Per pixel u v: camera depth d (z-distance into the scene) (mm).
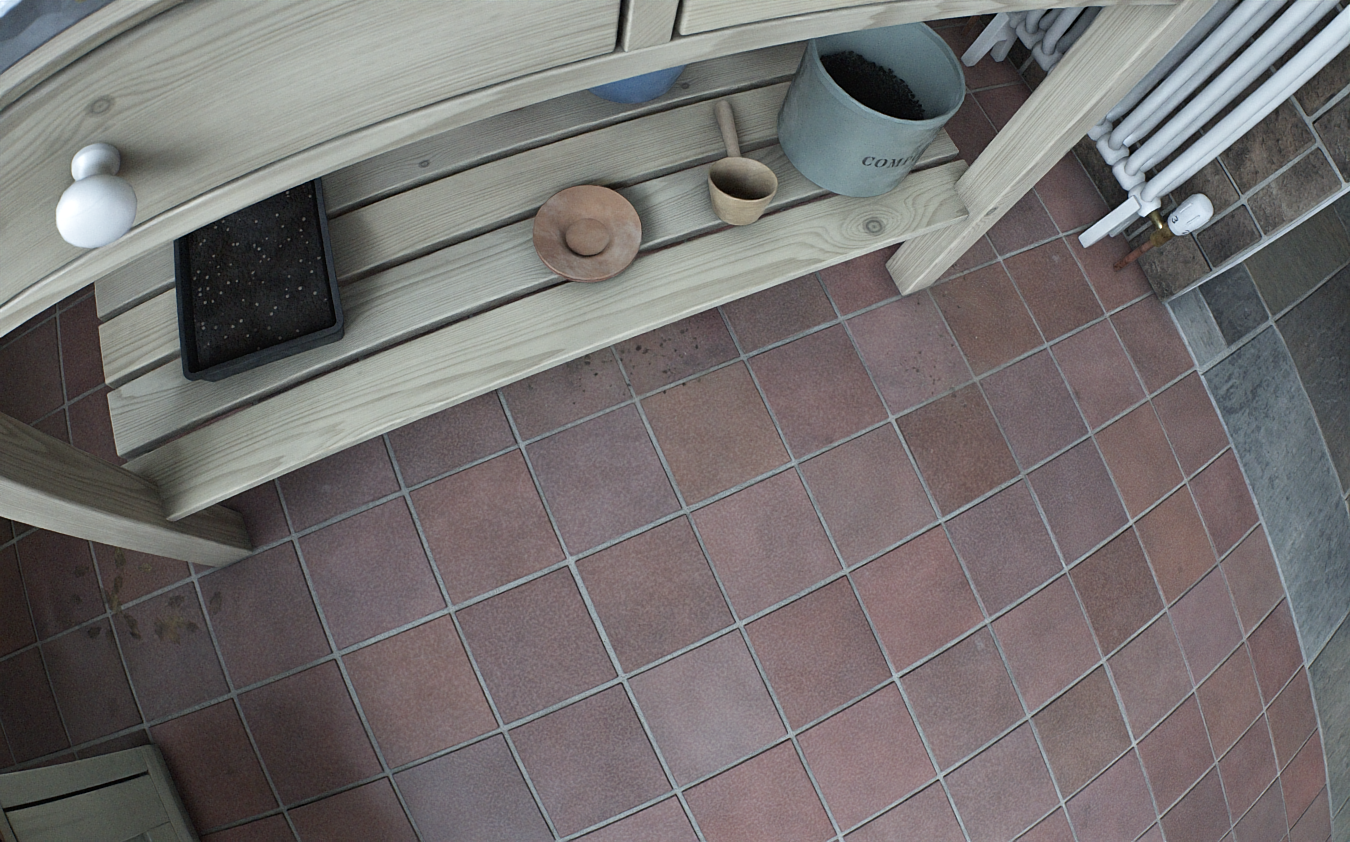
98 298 638
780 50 862
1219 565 1028
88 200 191
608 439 922
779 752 847
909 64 772
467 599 841
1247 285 1211
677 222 767
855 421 982
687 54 337
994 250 1107
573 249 729
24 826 350
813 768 848
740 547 911
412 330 693
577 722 821
